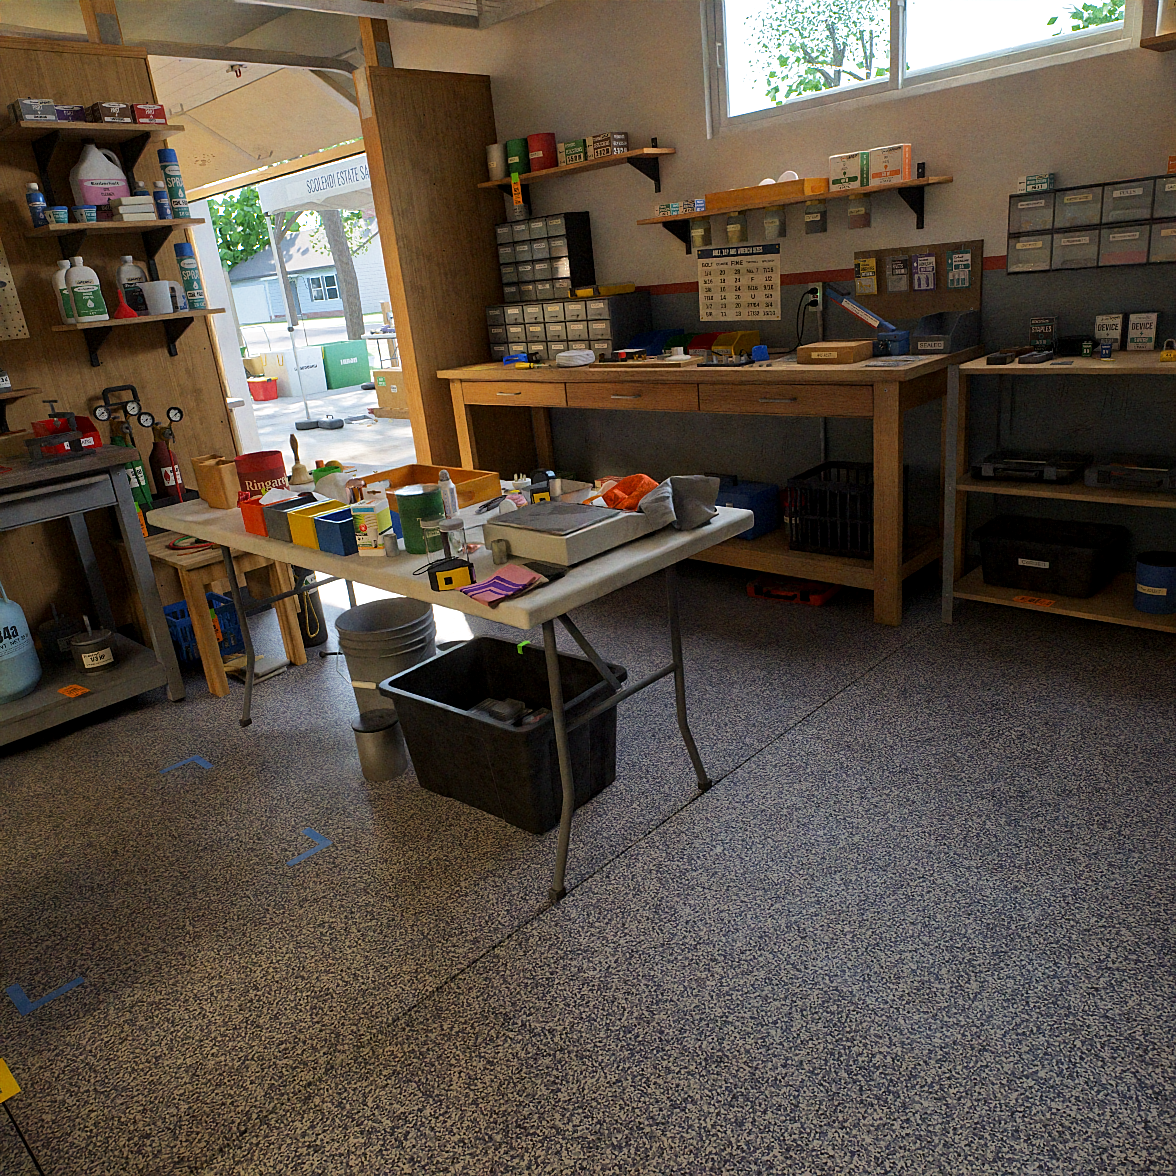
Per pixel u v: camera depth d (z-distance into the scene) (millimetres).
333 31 5292
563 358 4044
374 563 2049
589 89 4193
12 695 3025
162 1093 1658
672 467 4536
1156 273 2918
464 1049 1681
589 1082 1585
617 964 1844
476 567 1942
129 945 2056
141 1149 1552
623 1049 1644
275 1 3559
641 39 3931
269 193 8909
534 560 1947
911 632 3219
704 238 3841
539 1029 1707
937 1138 1423
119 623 3729
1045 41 5187
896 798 2285
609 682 2118
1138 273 2951
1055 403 3238
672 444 4492
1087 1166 1358
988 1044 1576
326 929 2037
